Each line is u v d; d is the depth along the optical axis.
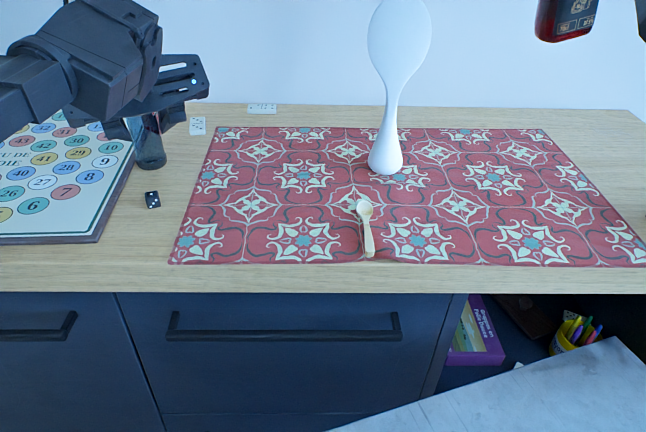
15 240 0.467
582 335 0.772
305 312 0.541
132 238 0.483
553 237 0.503
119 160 0.596
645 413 0.476
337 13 0.682
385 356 0.601
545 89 0.765
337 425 0.718
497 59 0.731
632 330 0.748
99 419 0.691
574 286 0.488
